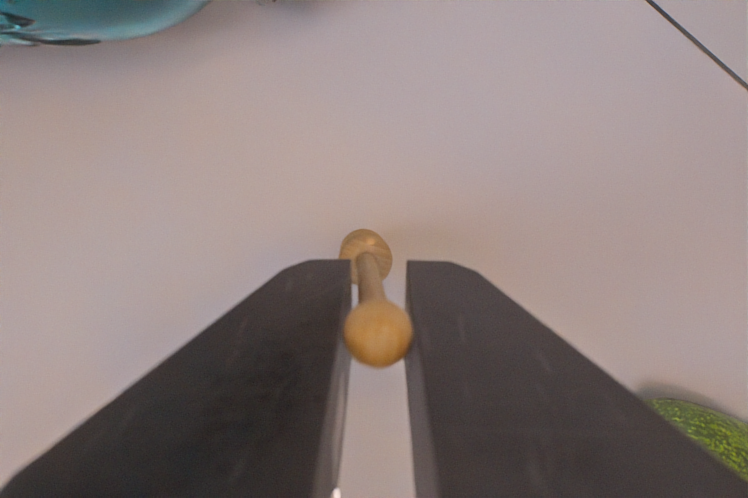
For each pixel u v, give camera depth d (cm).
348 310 8.7
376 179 17.0
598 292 17.8
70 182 17.0
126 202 17.1
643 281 17.7
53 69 16.3
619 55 16.4
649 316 18.0
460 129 16.7
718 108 16.7
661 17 16.1
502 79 16.5
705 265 17.7
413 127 16.7
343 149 16.8
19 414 18.5
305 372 5.9
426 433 5.2
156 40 16.2
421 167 17.0
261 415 5.1
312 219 17.3
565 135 16.8
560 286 17.8
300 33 16.2
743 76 16.3
